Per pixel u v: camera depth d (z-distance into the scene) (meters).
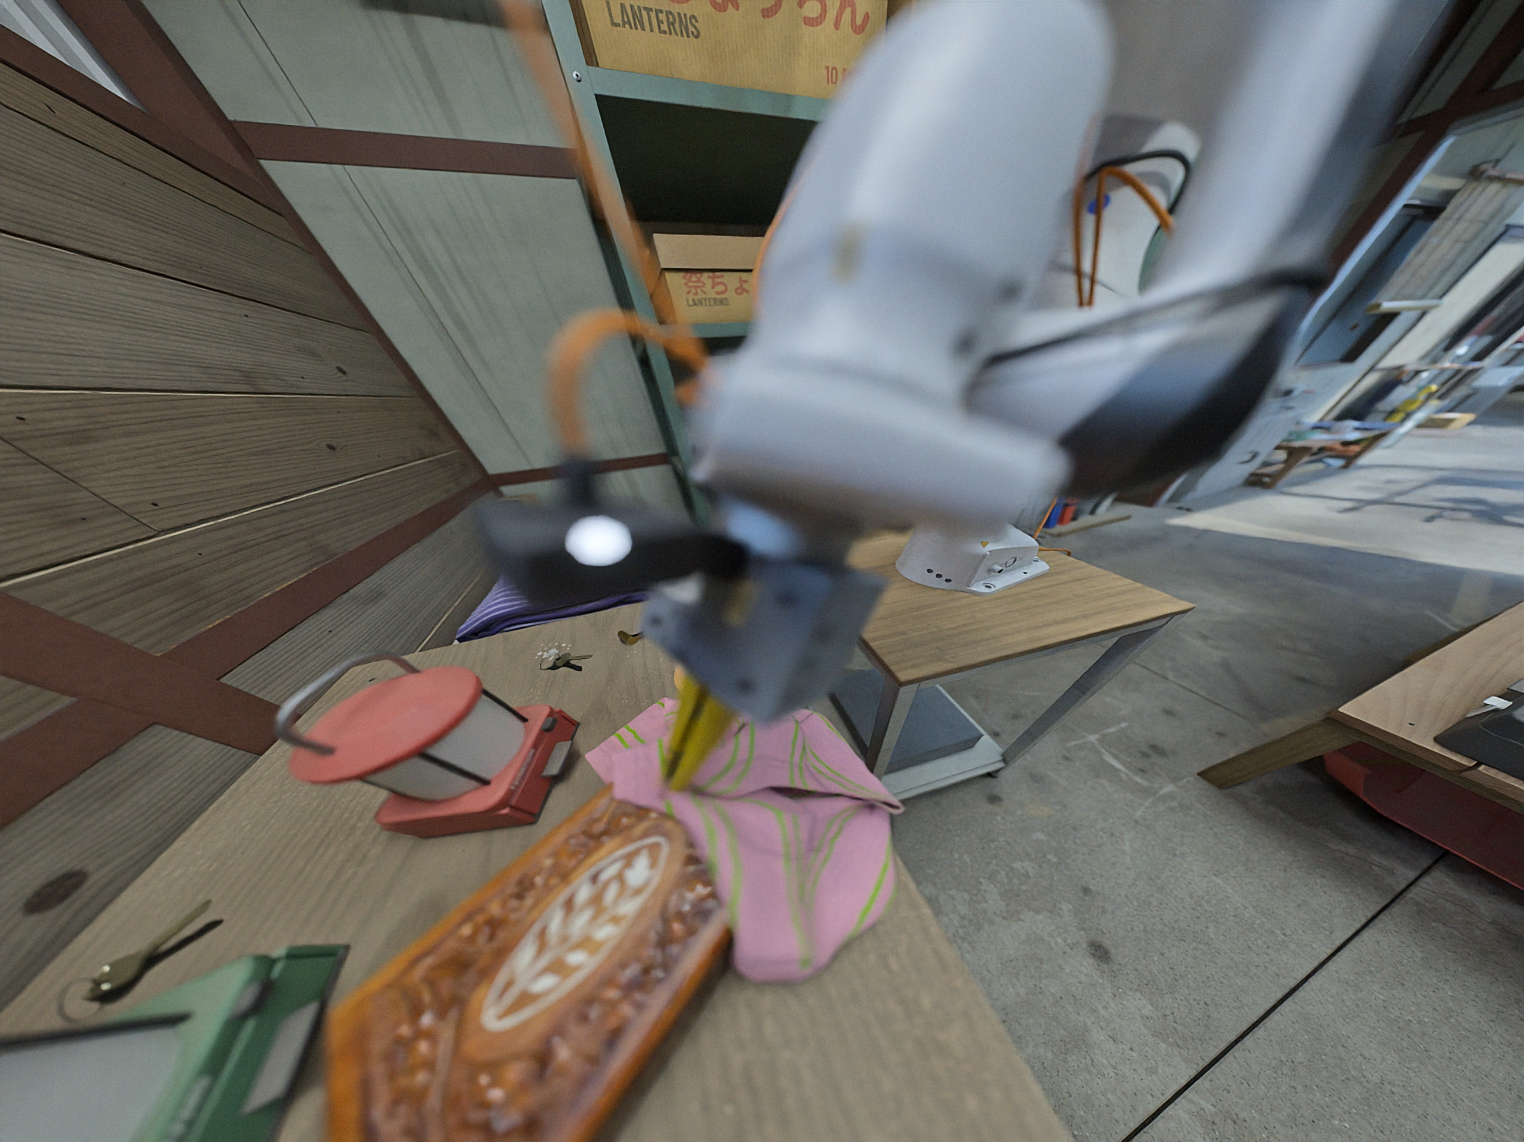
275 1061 0.174
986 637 0.398
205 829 0.303
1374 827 0.739
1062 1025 0.549
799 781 0.252
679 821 0.213
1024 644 0.383
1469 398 3.890
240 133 0.660
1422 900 0.639
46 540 0.295
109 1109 0.139
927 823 0.811
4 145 0.358
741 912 0.162
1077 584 0.479
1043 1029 0.547
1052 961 0.608
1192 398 0.109
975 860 0.742
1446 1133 0.452
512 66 0.708
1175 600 0.431
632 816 0.218
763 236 1.002
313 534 0.517
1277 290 0.102
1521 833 0.709
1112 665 0.513
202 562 0.386
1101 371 0.120
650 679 0.423
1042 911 0.665
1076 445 0.132
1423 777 0.813
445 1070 0.139
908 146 0.078
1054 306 0.266
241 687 0.379
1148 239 0.257
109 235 0.414
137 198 0.457
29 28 0.488
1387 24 0.089
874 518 0.105
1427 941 0.595
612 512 0.086
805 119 0.598
